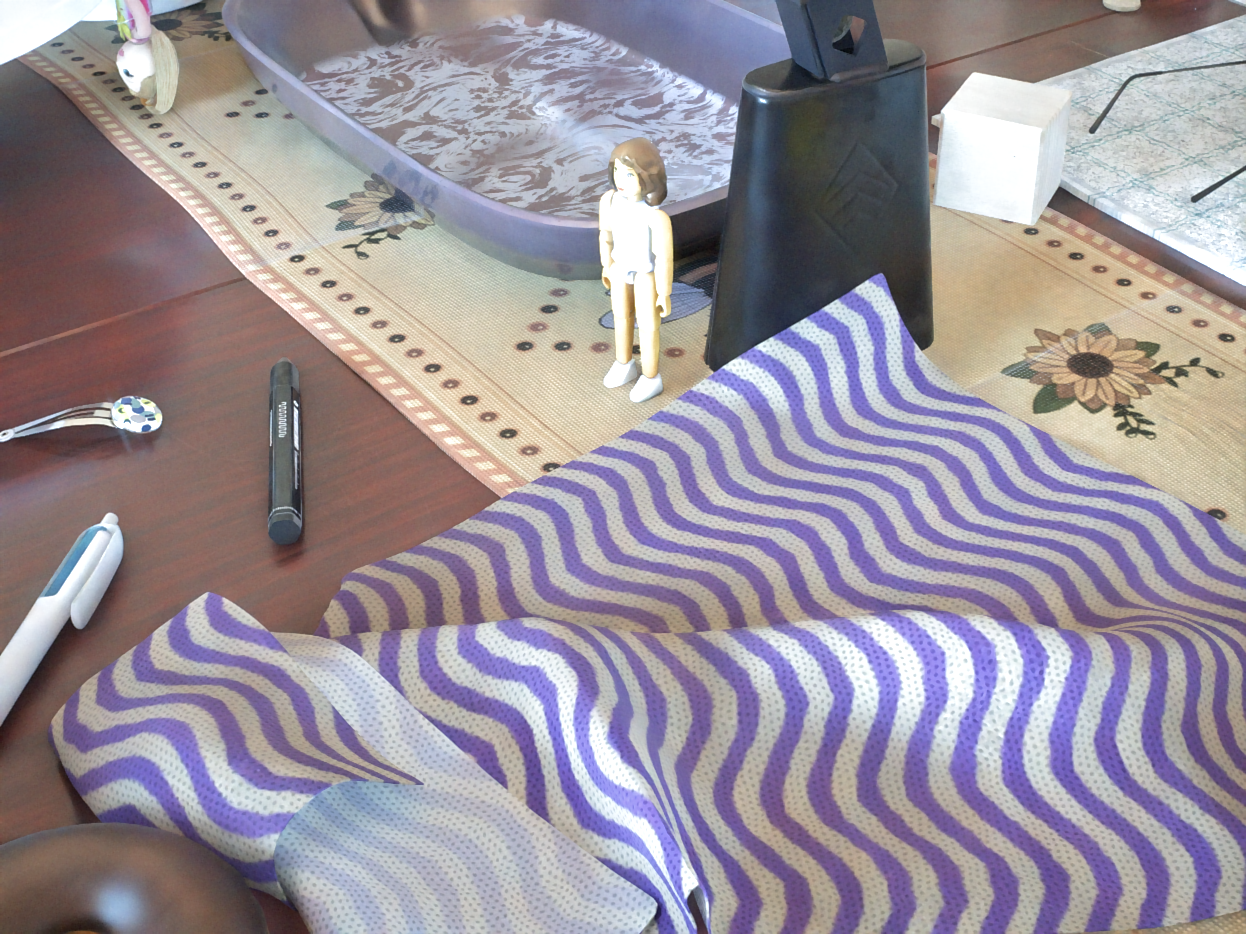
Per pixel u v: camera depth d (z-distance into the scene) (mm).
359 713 549
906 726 538
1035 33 1031
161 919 452
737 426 693
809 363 706
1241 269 789
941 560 621
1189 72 971
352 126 814
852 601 607
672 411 698
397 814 522
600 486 662
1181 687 542
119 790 509
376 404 716
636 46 979
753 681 551
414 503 660
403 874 500
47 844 470
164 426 705
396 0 1017
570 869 507
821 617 600
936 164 837
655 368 709
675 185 849
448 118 917
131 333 764
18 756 553
